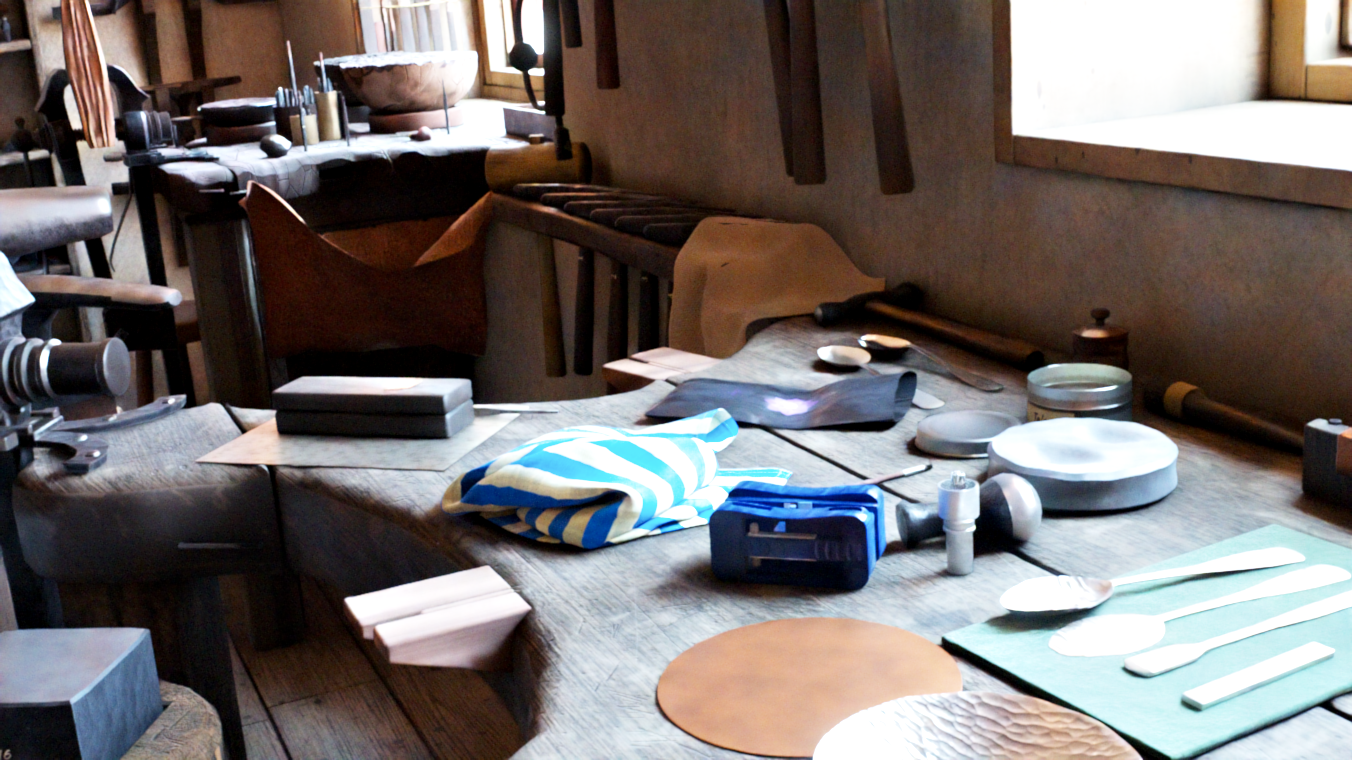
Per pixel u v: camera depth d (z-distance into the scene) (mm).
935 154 1579
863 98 1685
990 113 1484
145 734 1056
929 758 703
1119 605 874
